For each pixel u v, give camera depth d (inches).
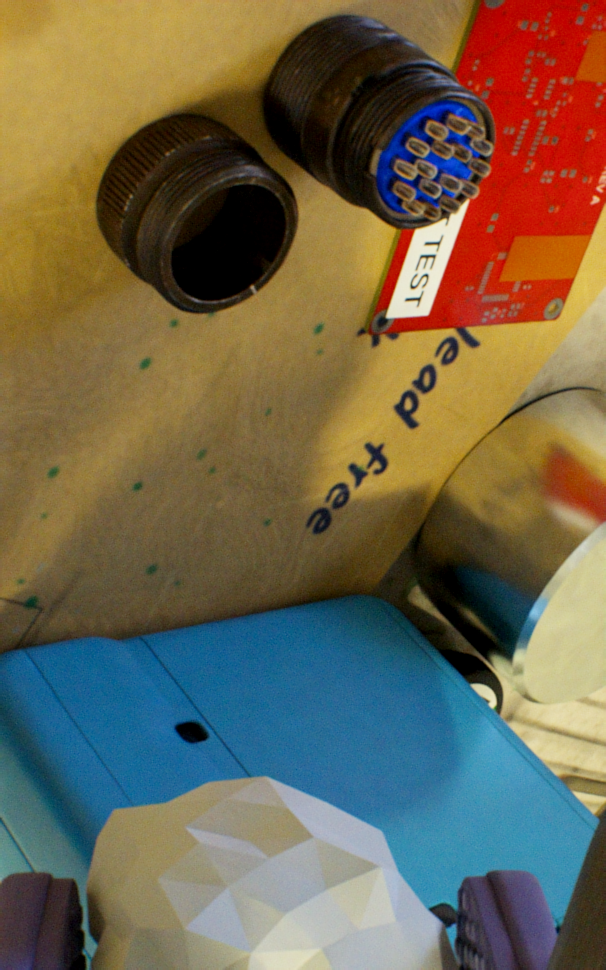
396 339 13.15
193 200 9.51
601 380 15.75
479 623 14.91
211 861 7.07
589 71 12.34
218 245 10.77
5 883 7.57
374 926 7.30
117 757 11.60
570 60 12.13
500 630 14.64
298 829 7.30
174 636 13.31
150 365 11.45
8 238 9.81
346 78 9.87
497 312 13.71
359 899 7.22
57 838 11.15
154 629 13.54
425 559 15.28
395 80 9.84
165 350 11.46
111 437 11.68
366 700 13.57
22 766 11.43
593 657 15.64
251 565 13.87
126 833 7.60
